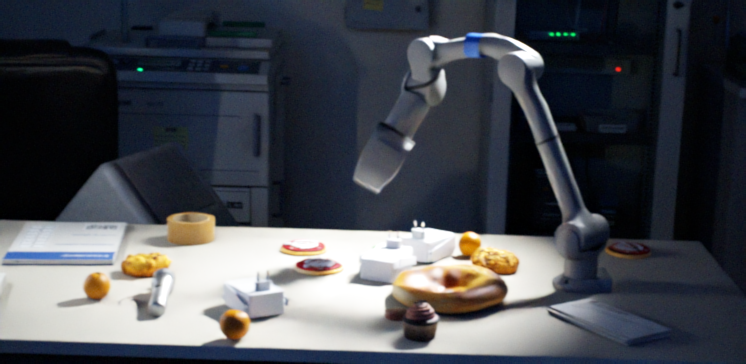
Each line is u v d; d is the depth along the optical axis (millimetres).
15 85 3494
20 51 3470
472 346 2314
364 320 2436
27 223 3000
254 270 2729
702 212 4793
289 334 2351
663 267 2828
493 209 4468
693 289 2677
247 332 2316
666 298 2614
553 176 2653
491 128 4410
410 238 2817
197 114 4276
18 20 4932
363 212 5058
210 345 2286
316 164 5022
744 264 4453
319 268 2709
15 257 2733
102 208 3185
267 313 2429
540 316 2485
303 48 4930
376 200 5047
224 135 4288
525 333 2388
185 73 4204
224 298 2492
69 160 3621
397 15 4798
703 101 4829
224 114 4274
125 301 2509
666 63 4350
